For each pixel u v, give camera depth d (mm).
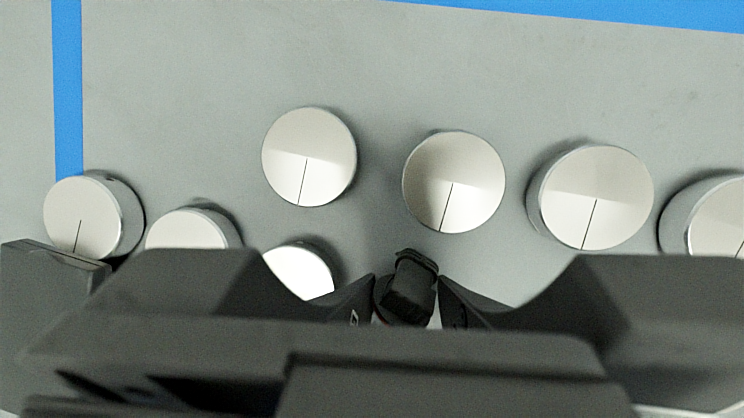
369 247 154
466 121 141
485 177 128
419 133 144
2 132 168
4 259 148
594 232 126
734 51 125
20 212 174
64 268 145
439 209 132
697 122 130
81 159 164
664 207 136
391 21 138
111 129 160
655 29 127
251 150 154
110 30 153
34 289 149
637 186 122
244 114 152
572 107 135
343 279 158
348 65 143
